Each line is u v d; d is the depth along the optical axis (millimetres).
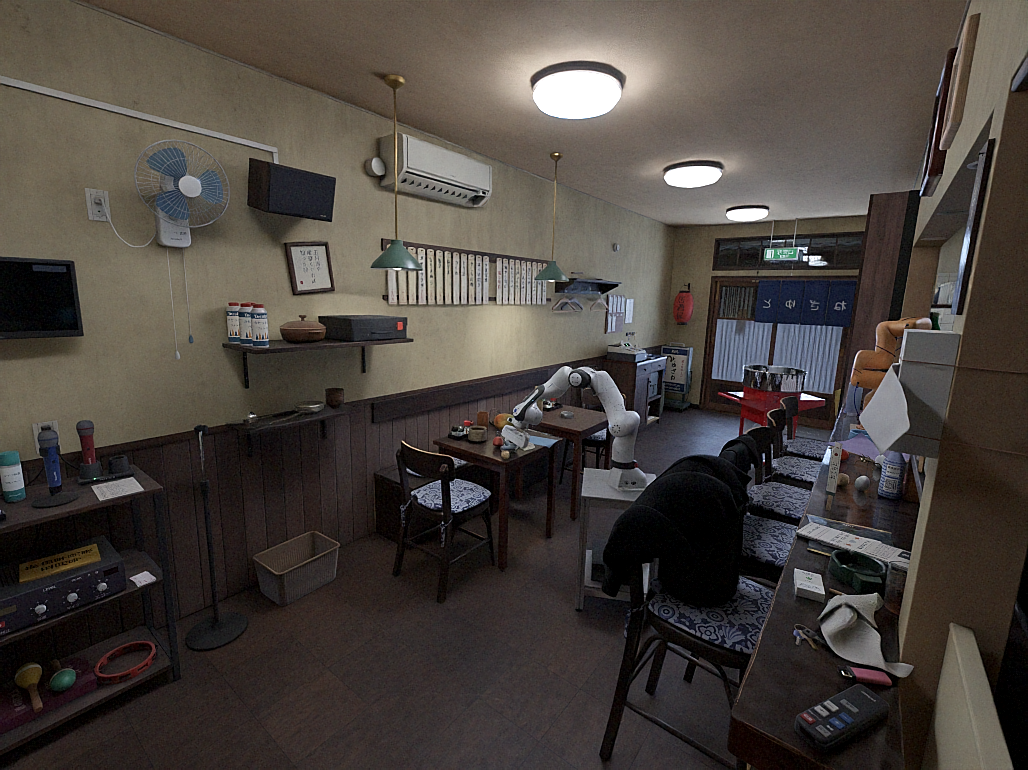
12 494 1641
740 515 1440
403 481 2621
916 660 890
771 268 6218
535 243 4220
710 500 1377
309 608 2403
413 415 3328
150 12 1821
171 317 2113
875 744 725
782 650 915
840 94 2361
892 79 2189
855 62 2045
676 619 1429
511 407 4245
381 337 2627
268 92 2314
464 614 2391
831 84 2256
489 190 3334
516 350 4197
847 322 5730
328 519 2887
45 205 1755
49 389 1827
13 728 1616
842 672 851
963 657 755
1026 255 742
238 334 2263
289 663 2047
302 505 2737
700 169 3574
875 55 1983
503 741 1718
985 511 806
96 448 1957
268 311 2446
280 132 2382
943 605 856
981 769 577
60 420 1863
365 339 2546
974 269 781
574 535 3214
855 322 3277
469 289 3579
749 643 1333
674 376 6818
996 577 808
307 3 1735
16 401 1760
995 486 795
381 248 2944
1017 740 918
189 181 1872
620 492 2372
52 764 1590
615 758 1666
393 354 3121
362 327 2580
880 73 2136
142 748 1654
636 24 1808
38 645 1896
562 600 2523
